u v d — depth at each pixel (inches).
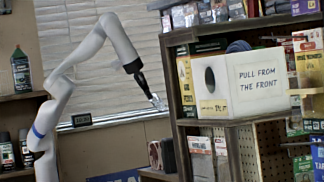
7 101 193.84
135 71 141.02
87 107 205.55
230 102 107.12
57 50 203.45
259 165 108.55
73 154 198.30
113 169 201.17
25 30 195.38
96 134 200.06
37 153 195.74
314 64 56.62
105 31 138.87
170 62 122.08
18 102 194.61
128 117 207.90
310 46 56.81
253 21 114.45
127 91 208.91
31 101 195.52
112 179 200.97
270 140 127.53
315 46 56.23
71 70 204.57
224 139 110.82
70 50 205.10
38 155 195.80
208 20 155.71
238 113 107.41
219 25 112.94
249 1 131.96
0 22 193.66
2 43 193.72
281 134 128.09
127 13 209.51
